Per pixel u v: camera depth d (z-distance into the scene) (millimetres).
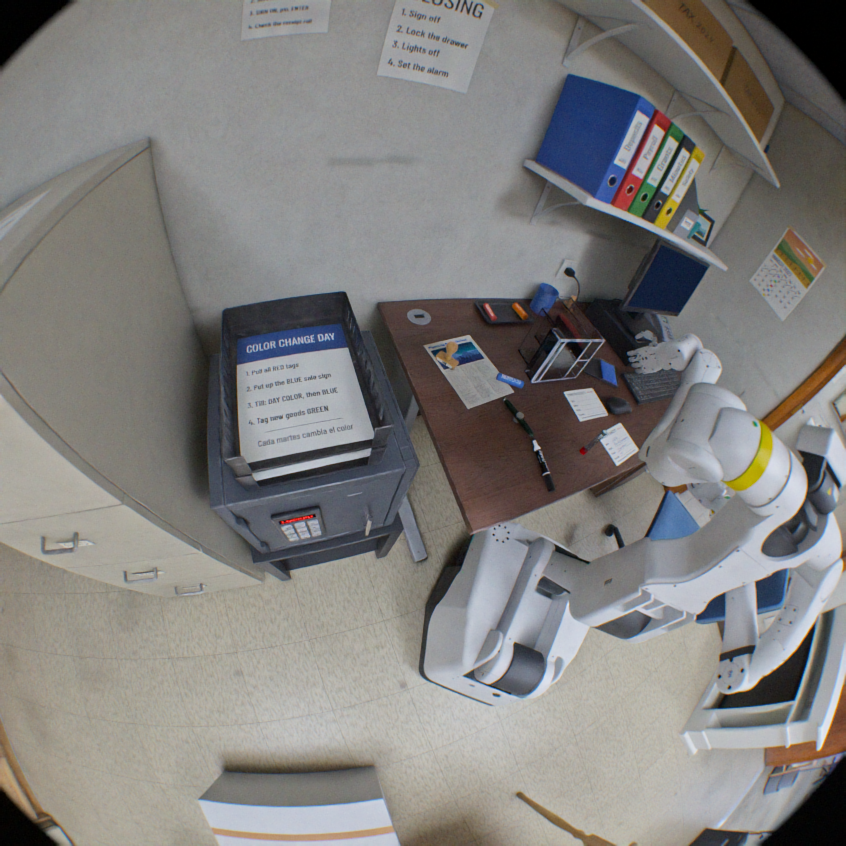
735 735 543
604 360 1071
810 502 215
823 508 198
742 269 989
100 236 284
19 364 155
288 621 1100
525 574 967
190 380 750
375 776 735
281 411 527
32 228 136
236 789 553
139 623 920
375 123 534
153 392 506
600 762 847
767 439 234
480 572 981
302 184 617
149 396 486
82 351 274
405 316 998
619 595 492
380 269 913
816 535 211
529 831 629
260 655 1001
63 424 229
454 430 803
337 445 516
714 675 1076
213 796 468
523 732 959
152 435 480
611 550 1487
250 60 312
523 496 739
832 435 181
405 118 538
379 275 931
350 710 950
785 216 609
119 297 371
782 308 827
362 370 594
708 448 285
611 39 314
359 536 899
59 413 223
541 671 747
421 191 726
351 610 1173
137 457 409
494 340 1015
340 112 489
